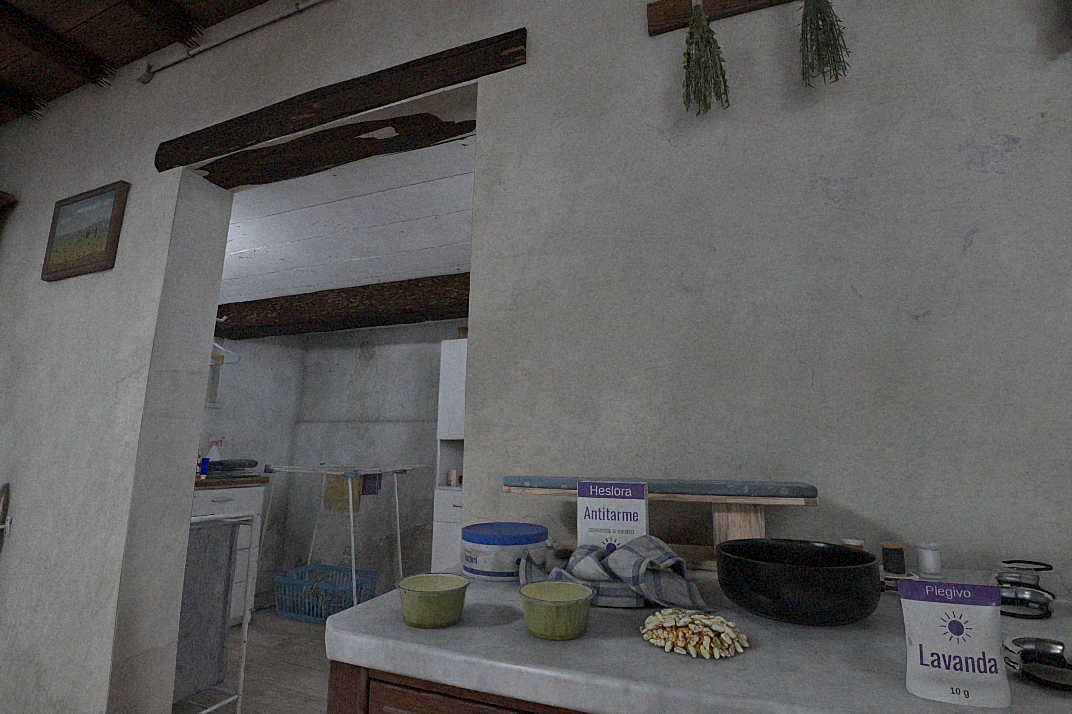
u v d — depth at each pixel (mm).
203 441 3191
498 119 1121
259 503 3015
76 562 1371
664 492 722
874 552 730
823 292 821
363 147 1422
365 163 1595
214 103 1522
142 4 1443
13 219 1889
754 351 844
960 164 780
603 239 977
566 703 361
